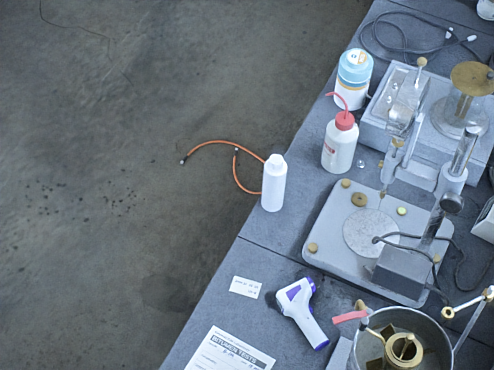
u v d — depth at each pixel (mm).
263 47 3348
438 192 1527
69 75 3229
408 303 1683
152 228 2825
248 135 3076
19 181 2925
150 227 2827
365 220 1778
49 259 2743
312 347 1655
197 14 3450
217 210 2875
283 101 3180
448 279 1755
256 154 3025
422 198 1877
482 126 1871
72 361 2535
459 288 1736
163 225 2833
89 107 3135
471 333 1683
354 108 2018
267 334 1669
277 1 3510
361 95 1985
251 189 2932
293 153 1943
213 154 3019
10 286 2680
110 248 2774
